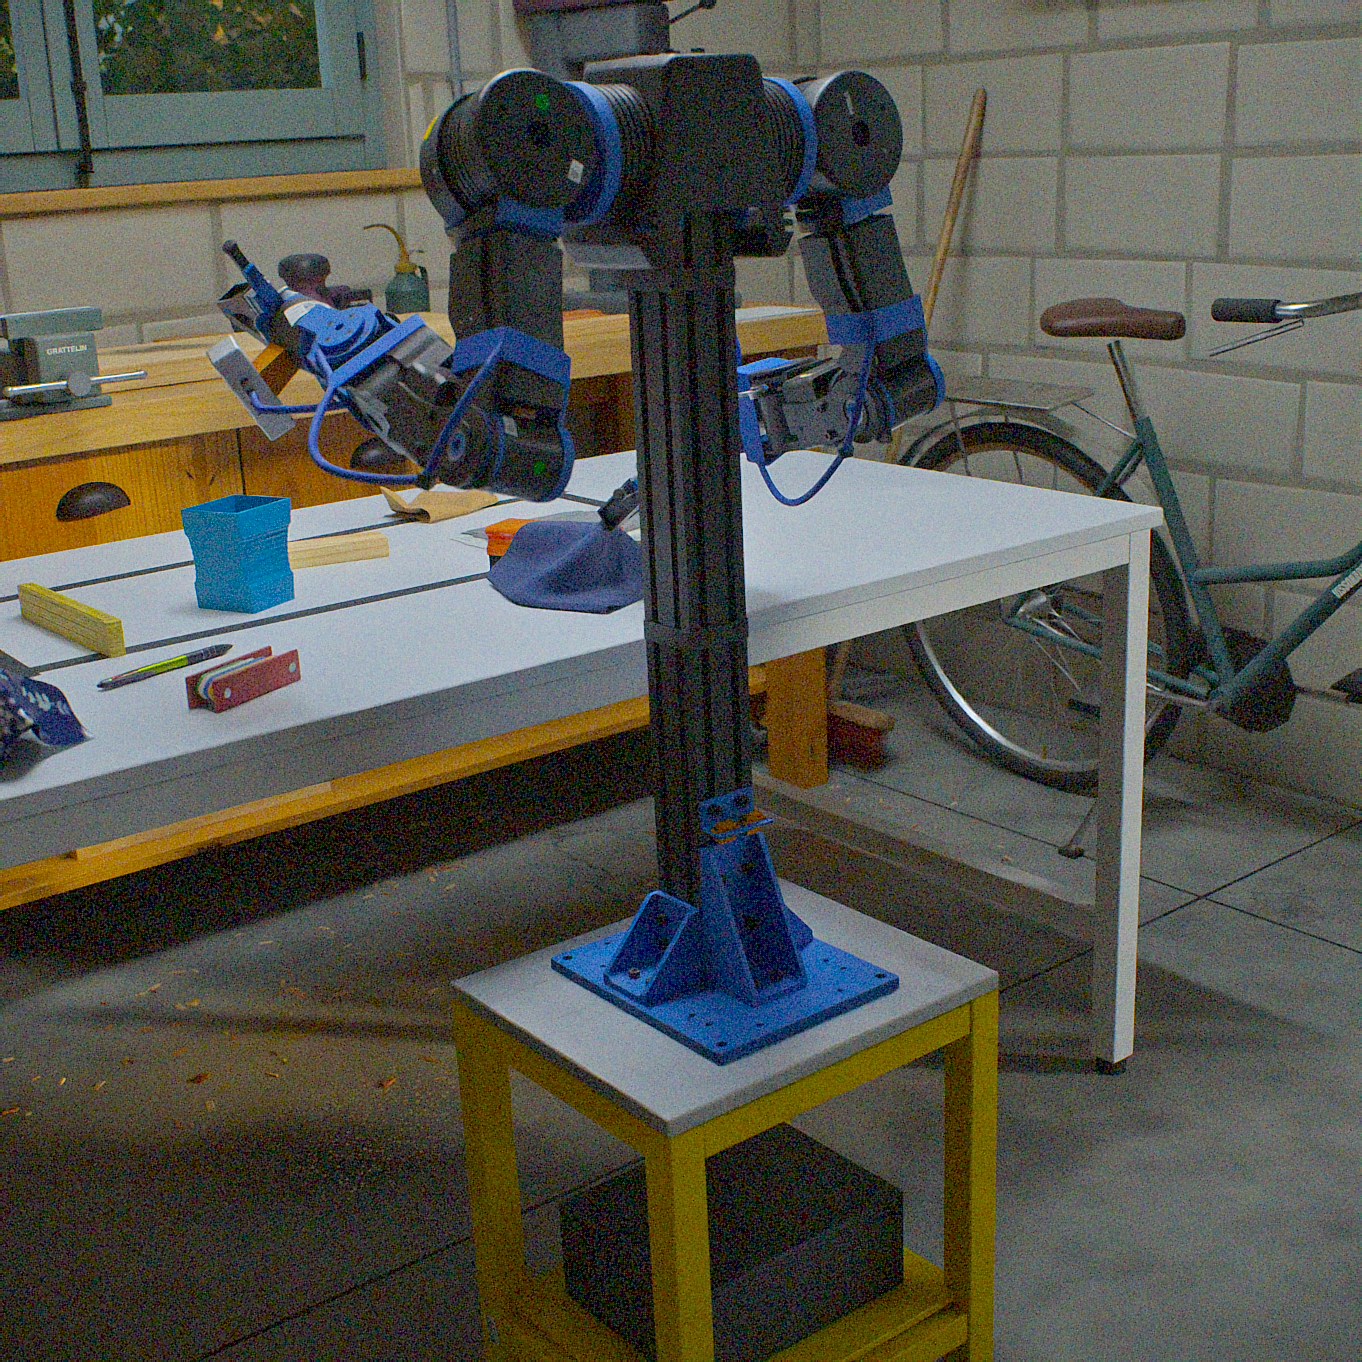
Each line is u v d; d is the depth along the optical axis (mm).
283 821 2770
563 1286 1677
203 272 3044
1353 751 3111
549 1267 1958
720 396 1428
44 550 2366
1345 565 2623
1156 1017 2439
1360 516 3002
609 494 2325
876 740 3413
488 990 1563
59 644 1727
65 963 2759
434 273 3323
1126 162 3218
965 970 1558
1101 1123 2187
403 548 2069
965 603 1932
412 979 2658
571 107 1268
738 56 1331
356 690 1534
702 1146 1369
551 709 1619
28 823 1339
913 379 1519
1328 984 2504
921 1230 1992
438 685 1537
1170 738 3427
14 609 1873
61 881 2563
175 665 1619
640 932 1552
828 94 1405
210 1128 2270
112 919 2914
